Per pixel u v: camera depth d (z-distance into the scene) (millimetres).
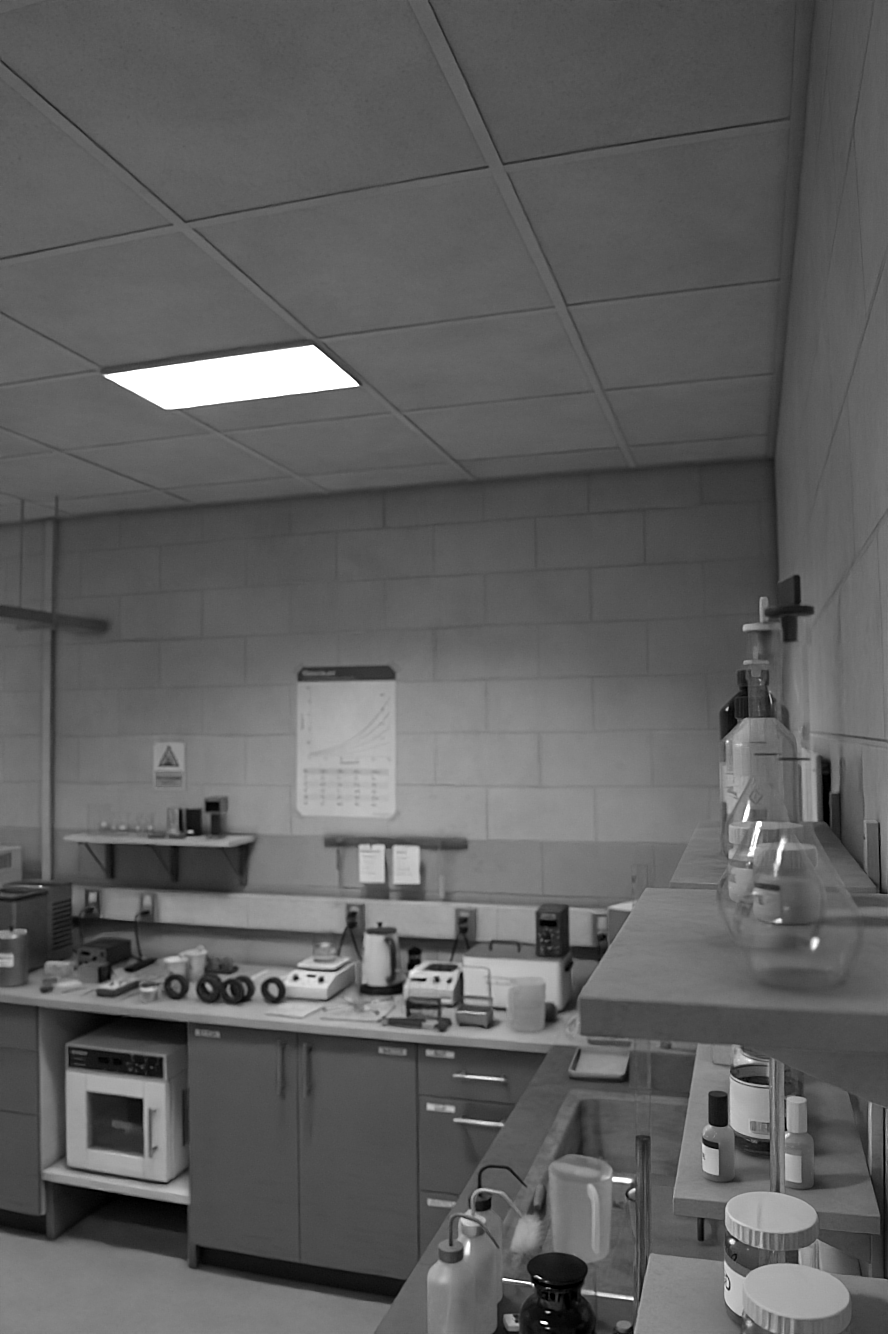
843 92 1027
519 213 1837
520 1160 2166
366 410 3005
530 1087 2616
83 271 2048
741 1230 626
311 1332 2981
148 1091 3456
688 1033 429
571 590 3748
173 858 4156
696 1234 1412
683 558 3634
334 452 3461
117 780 4278
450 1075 3089
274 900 3979
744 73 1430
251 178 1710
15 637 4476
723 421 3141
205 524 4219
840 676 1357
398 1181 3119
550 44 1369
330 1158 3189
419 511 3941
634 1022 436
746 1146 1023
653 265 2060
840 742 1382
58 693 4391
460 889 3810
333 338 2433
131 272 2059
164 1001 3483
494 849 3780
